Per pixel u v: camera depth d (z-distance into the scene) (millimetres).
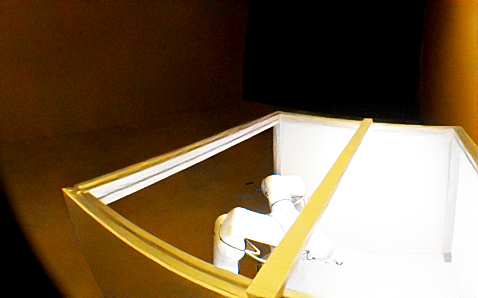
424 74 6511
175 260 180
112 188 237
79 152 1495
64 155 1214
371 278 881
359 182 1146
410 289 835
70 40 1947
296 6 8217
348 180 1143
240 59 7576
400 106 8055
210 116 5144
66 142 1446
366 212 1125
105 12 2728
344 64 8098
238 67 7453
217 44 6374
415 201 1156
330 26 8222
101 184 215
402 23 8412
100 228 138
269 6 8140
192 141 3513
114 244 139
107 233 140
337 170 599
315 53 8068
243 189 2625
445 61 2668
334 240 1081
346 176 1145
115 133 2513
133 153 2287
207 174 2669
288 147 1136
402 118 8007
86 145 1732
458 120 1743
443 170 1192
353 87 8022
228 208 2123
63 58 1779
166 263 161
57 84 1600
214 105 6109
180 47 4872
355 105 7949
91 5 2401
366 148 1175
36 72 1207
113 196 232
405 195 1157
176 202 1816
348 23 8281
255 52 7893
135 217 1245
